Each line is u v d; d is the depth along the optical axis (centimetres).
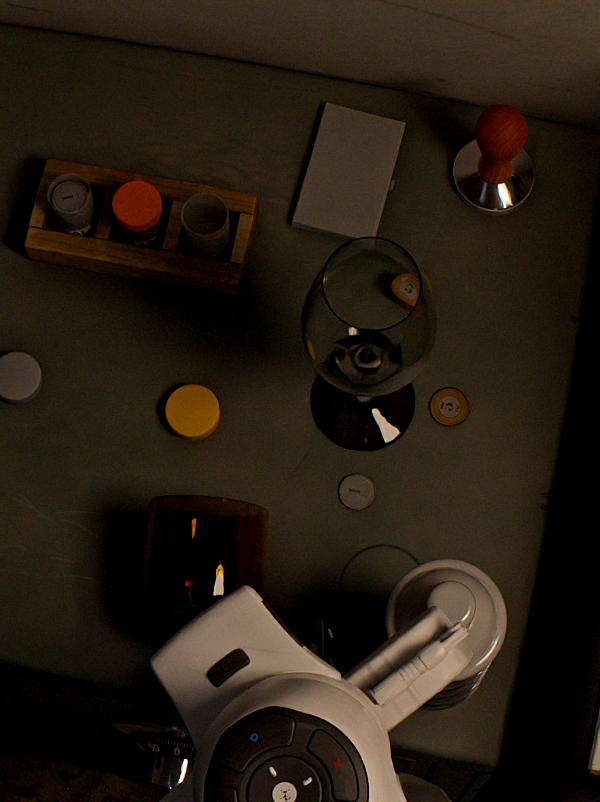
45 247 133.3
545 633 172.5
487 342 129.8
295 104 136.3
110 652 128.4
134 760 173.3
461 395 129.0
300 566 127.9
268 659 93.7
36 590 130.2
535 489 126.8
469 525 126.9
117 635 128.6
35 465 132.4
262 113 136.5
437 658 96.1
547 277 130.3
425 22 127.7
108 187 133.8
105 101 138.5
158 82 138.3
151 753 145.6
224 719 82.1
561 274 130.2
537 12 121.9
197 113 137.2
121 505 130.8
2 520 131.8
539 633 179.9
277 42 136.6
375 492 128.2
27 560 130.8
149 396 132.4
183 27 138.2
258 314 132.8
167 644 95.9
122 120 137.9
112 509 130.8
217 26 136.6
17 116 139.2
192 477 130.6
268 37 136.2
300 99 136.4
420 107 134.9
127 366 133.2
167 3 135.1
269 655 93.7
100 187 134.0
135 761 174.0
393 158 133.3
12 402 133.4
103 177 134.0
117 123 137.9
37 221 133.9
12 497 132.1
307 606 127.2
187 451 131.1
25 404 133.6
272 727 79.8
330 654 111.7
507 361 129.3
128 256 132.2
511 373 129.0
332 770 78.5
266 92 136.9
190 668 94.9
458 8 124.5
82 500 131.3
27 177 137.9
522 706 181.7
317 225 132.9
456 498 127.5
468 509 127.2
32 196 137.4
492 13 123.8
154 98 138.0
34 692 142.1
